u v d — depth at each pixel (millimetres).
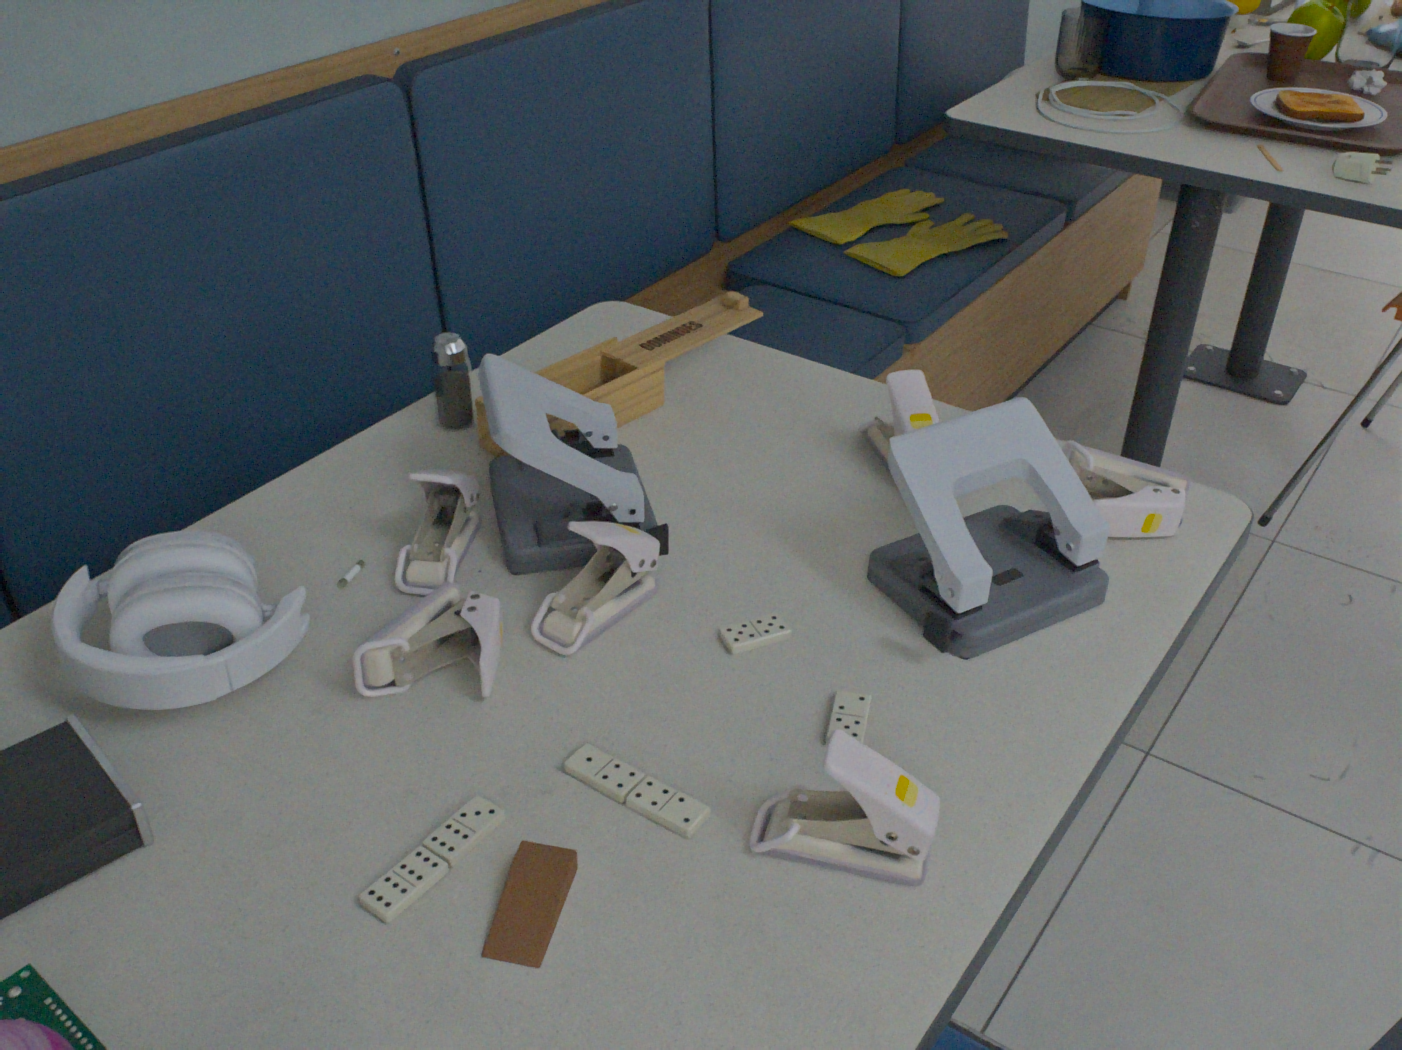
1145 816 1807
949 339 2247
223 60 1417
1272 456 2598
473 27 1685
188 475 1469
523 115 1751
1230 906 1680
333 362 1598
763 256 2255
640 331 1364
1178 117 1980
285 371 1542
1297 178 1764
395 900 743
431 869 762
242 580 916
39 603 1366
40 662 923
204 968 715
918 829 738
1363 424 2694
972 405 2459
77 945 726
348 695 897
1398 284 3290
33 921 739
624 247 2008
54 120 1285
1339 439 2655
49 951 723
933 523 925
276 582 1002
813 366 1303
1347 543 2352
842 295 2133
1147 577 1018
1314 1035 1527
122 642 859
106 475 1384
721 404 1237
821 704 894
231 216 1425
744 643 935
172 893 757
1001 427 980
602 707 890
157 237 1359
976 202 2472
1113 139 1892
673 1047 678
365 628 957
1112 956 1615
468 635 921
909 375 1115
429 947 727
